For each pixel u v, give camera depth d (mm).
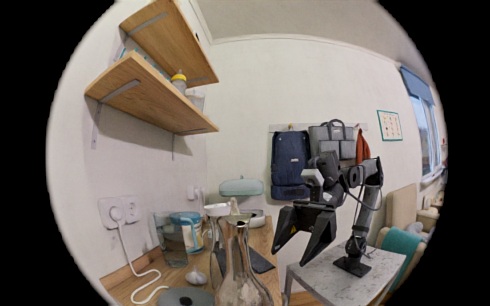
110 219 274
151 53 471
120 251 294
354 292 248
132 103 357
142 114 452
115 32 234
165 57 529
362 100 1142
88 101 229
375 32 771
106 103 301
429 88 872
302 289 1043
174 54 526
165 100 391
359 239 396
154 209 545
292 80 1224
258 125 1221
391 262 278
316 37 1204
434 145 878
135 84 268
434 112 900
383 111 1091
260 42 1290
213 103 1275
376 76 1135
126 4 188
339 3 618
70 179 170
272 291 306
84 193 217
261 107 1231
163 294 235
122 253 299
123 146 405
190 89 960
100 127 295
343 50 1198
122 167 396
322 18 902
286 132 1120
